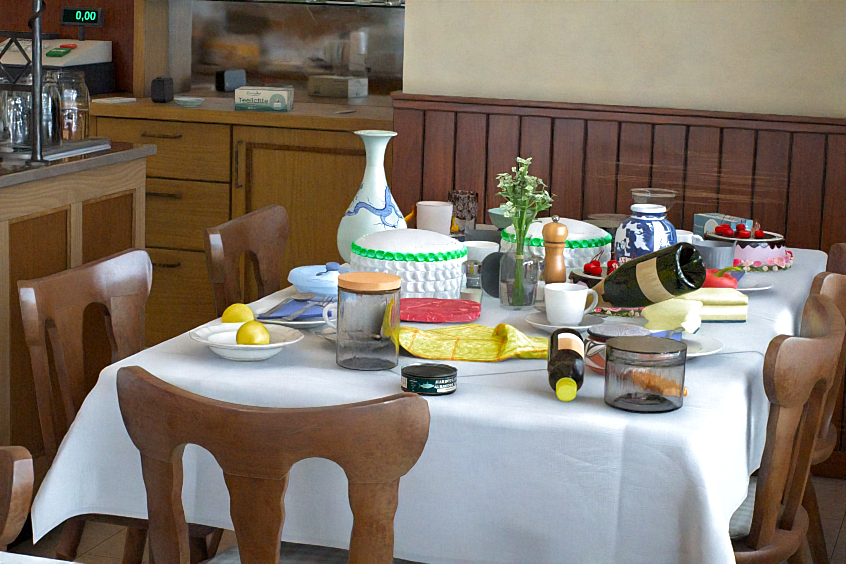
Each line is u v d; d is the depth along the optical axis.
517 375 2.910
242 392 2.782
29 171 4.092
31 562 1.958
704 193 5.115
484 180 5.305
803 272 3.969
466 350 3.027
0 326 4.070
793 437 3.007
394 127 5.360
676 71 5.103
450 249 3.505
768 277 3.893
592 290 3.273
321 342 3.108
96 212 4.479
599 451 2.622
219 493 2.810
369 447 2.456
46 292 3.318
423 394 2.752
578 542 2.639
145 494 2.833
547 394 2.788
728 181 5.089
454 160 5.329
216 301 3.873
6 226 4.059
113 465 2.843
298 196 5.719
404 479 2.716
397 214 3.711
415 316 3.278
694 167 5.112
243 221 4.119
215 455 2.490
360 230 3.679
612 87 5.165
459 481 2.688
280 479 2.476
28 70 5.950
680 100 5.112
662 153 5.133
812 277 3.951
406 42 5.327
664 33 5.097
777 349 2.905
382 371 2.907
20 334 4.173
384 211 3.691
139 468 2.834
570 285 3.284
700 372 2.971
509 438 2.659
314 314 3.223
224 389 2.791
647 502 2.609
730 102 5.071
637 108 5.112
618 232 3.637
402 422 2.454
